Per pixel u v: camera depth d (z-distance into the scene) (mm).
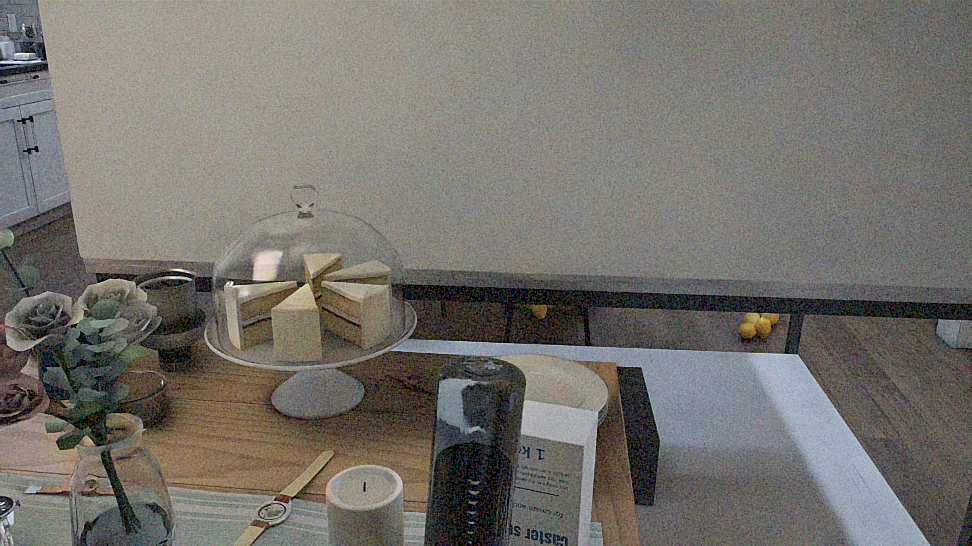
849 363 2881
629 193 1197
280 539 793
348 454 945
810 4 1085
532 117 1169
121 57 1187
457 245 1247
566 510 689
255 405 1055
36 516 821
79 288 3548
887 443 2358
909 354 2958
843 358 2922
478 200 1219
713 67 1124
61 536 791
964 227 1173
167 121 1215
